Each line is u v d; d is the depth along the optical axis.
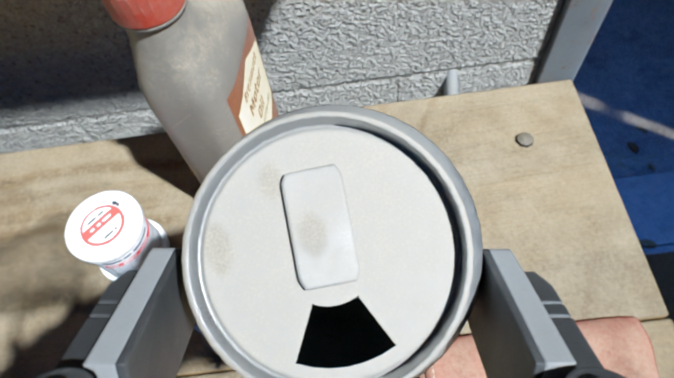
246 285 0.098
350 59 0.578
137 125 0.644
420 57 0.587
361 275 0.096
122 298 0.094
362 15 0.523
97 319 0.095
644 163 1.376
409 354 0.095
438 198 0.096
